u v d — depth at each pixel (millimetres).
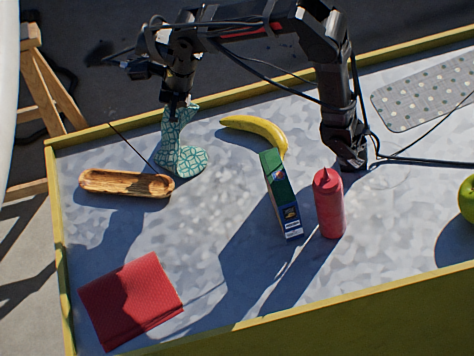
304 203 1770
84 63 3357
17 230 2984
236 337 1637
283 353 1736
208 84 3202
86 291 1706
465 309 1748
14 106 2205
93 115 3209
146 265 1722
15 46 2314
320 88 1596
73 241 1808
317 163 1818
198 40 1566
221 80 3203
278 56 3222
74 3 3547
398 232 1701
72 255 1790
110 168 1895
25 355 2723
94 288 1708
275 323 1624
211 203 1805
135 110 3190
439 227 1692
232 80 3194
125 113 3190
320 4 1513
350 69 1934
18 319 2796
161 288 1709
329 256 1696
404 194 1745
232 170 1842
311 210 1759
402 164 1783
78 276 1761
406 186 1754
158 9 3452
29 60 2506
